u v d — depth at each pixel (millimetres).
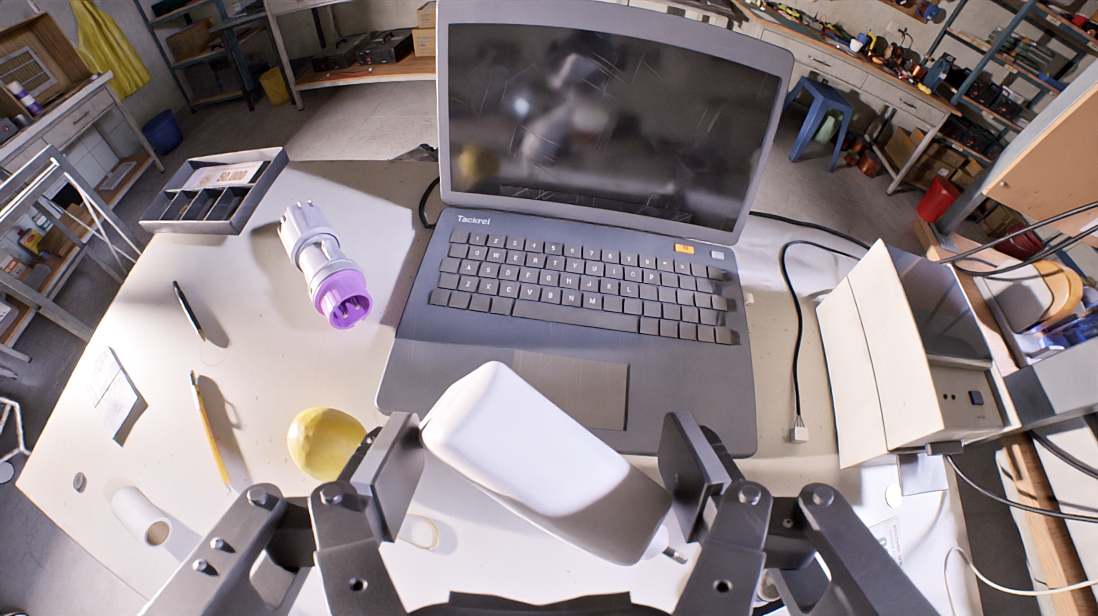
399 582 235
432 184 458
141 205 1609
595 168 364
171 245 419
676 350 331
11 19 775
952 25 1137
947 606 175
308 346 343
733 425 292
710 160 336
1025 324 265
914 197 1819
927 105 1208
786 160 1816
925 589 189
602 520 84
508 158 370
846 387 293
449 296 358
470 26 285
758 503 65
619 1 1755
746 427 290
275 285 382
